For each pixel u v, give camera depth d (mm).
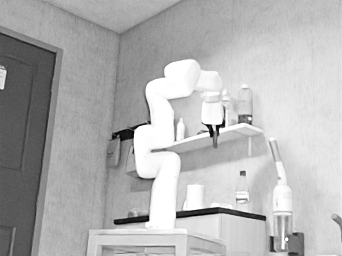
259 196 2518
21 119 3187
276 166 2301
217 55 2984
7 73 3178
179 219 2405
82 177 3410
